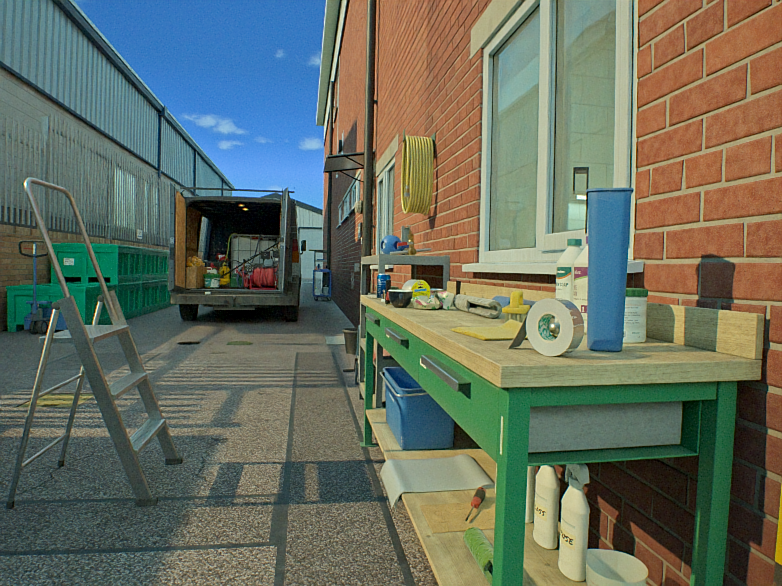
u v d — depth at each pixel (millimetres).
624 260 932
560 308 869
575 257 1317
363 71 7582
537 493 1405
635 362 840
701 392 896
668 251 1142
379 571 1589
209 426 2998
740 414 935
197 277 8318
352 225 8911
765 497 874
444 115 3052
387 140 5199
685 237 1089
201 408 3370
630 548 1247
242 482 2230
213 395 3718
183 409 3333
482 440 947
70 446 2583
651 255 1199
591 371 825
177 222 7147
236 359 5170
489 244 2399
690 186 1077
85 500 1995
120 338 2344
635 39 1286
